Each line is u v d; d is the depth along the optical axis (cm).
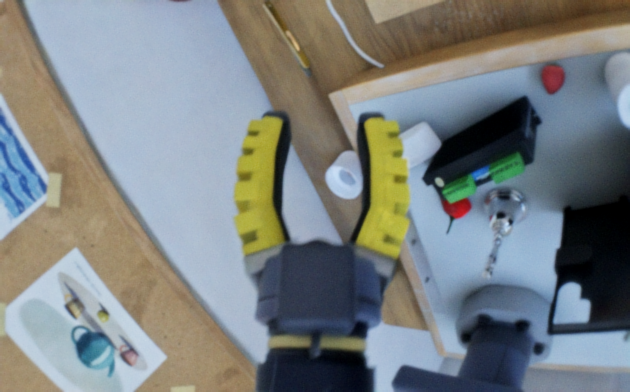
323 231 76.1
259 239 14.8
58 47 40.3
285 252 10.8
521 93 31.0
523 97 31.0
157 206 50.9
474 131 34.8
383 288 14.7
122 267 45.2
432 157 38.9
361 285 12.7
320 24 49.2
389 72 40.7
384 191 15.6
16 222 35.0
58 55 40.4
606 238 27.3
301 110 61.2
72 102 42.1
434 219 47.2
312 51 52.8
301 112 61.5
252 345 60.9
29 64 36.5
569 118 29.0
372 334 87.0
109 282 43.6
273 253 14.2
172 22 53.6
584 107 27.4
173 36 53.8
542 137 32.0
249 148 17.2
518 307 41.5
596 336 39.6
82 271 40.9
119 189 46.9
